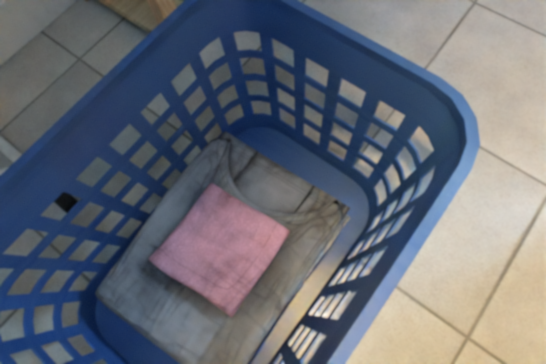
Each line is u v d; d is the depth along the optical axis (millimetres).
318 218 540
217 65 557
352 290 418
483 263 594
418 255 604
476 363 545
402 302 581
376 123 511
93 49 787
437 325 566
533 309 567
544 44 733
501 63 723
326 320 427
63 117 414
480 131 675
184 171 577
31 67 779
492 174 645
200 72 538
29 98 752
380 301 329
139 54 439
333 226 534
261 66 749
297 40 491
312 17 443
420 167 476
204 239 516
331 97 531
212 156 582
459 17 767
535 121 676
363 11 785
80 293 568
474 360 547
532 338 553
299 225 541
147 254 535
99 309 597
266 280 515
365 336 566
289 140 685
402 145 504
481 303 574
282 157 674
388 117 694
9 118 738
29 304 489
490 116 684
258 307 502
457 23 762
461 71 721
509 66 720
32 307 493
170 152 575
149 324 502
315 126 608
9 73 777
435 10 776
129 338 580
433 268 596
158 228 547
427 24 765
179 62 497
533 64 719
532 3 770
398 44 751
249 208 528
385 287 333
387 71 434
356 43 431
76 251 636
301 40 486
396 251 367
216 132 702
